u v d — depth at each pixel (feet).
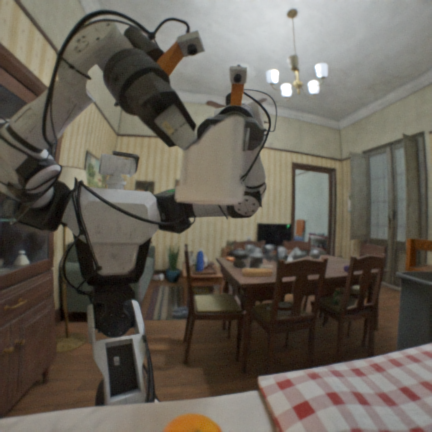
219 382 4.394
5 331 2.745
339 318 4.870
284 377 1.011
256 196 2.124
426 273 3.746
